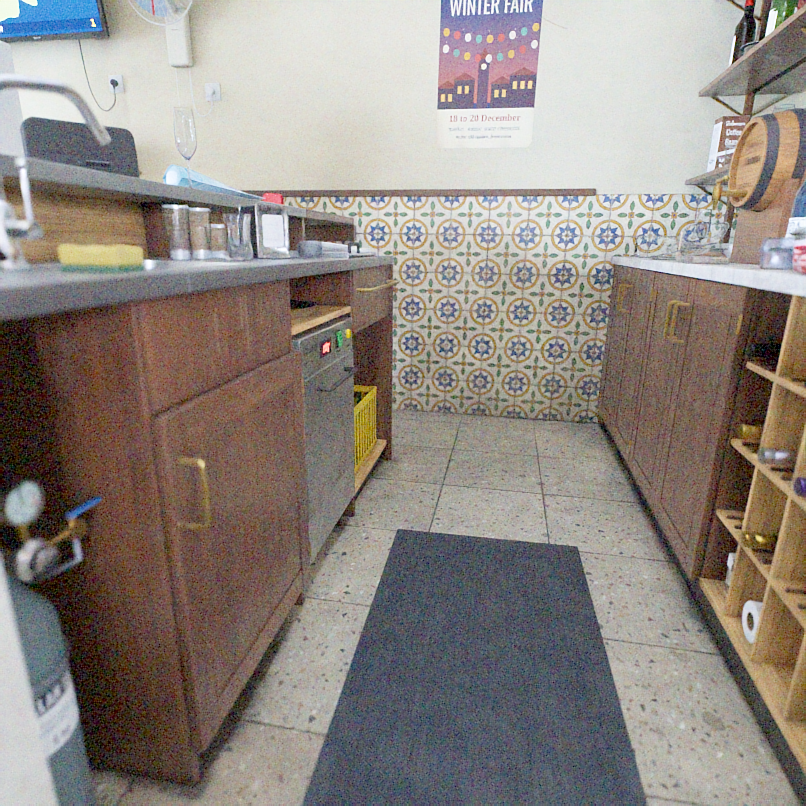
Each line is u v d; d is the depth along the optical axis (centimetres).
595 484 218.9
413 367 306.2
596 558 166.8
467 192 273.4
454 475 225.6
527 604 144.5
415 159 274.8
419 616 138.8
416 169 276.1
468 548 170.4
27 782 54.0
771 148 141.5
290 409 120.6
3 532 86.2
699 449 140.4
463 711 110.7
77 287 58.6
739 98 241.5
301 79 274.6
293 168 287.9
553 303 281.6
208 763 99.4
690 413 148.8
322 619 138.0
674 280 170.6
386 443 237.2
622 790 95.0
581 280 275.8
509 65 255.0
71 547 84.3
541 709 111.4
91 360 73.9
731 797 94.6
